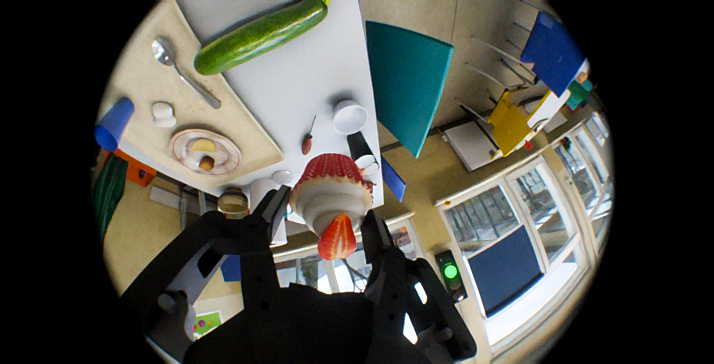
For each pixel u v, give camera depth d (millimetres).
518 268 980
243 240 53
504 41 791
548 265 837
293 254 1615
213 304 1025
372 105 378
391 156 1800
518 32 676
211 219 51
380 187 940
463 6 578
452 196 1319
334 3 164
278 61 223
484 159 1412
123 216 493
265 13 147
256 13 142
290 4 148
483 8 562
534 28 336
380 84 452
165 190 987
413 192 1563
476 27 711
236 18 135
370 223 108
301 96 301
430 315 56
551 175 1185
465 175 1496
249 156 399
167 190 1020
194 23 107
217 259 54
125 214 517
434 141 1755
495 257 1111
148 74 114
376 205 1319
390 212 1533
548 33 265
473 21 670
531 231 1082
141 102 138
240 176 432
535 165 1319
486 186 1436
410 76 319
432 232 1354
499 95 1469
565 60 249
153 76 124
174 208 1054
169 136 234
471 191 1464
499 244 1147
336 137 449
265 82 248
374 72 437
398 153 1796
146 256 603
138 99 129
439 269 1171
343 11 178
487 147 1456
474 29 728
